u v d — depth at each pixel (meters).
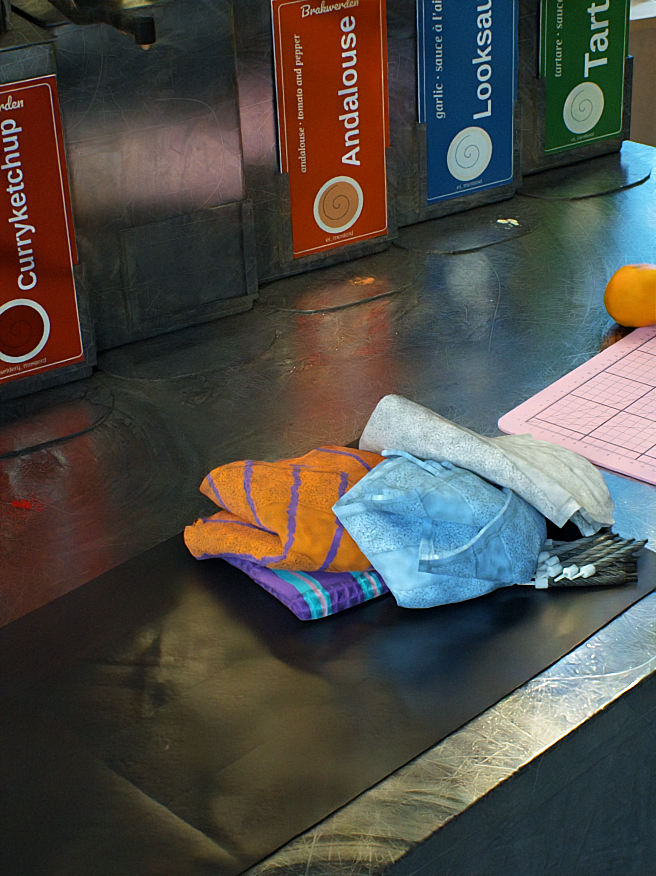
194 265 1.514
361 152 1.607
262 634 1.128
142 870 0.940
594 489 1.222
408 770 1.005
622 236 1.692
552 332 1.509
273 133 1.556
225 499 1.192
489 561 1.111
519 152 1.751
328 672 1.090
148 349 1.507
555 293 1.581
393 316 1.552
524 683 1.073
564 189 1.801
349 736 1.032
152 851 0.952
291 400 1.418
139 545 1.232
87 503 1.287
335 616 1.143
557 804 1.103
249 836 0.959
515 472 1.172
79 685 1.088
